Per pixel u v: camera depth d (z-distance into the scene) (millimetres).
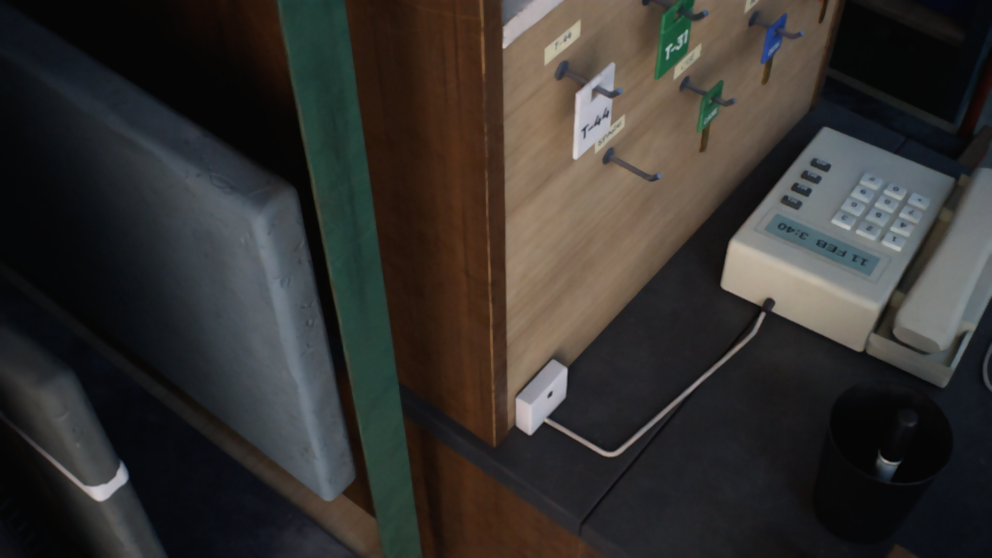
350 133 559
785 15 861
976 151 2055
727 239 1006
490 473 886
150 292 814
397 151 702
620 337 942
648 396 907
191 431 960
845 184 996
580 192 775
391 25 625
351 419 1018
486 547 1000
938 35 2146
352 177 579
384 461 770
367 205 602
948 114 2234
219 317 754
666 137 849
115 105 675
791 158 1067
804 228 945
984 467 866
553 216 760
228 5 723
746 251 925
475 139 641
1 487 754
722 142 953
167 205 690
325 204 572
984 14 2056
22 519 788
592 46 686
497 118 634
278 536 901
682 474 864
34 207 866
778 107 1025
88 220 803
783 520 840
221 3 727
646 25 730
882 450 754
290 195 635
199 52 787
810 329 946
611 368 923
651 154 842
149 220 726
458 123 642
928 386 911
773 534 833
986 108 2449
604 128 693
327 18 504
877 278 909
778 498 851
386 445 761
